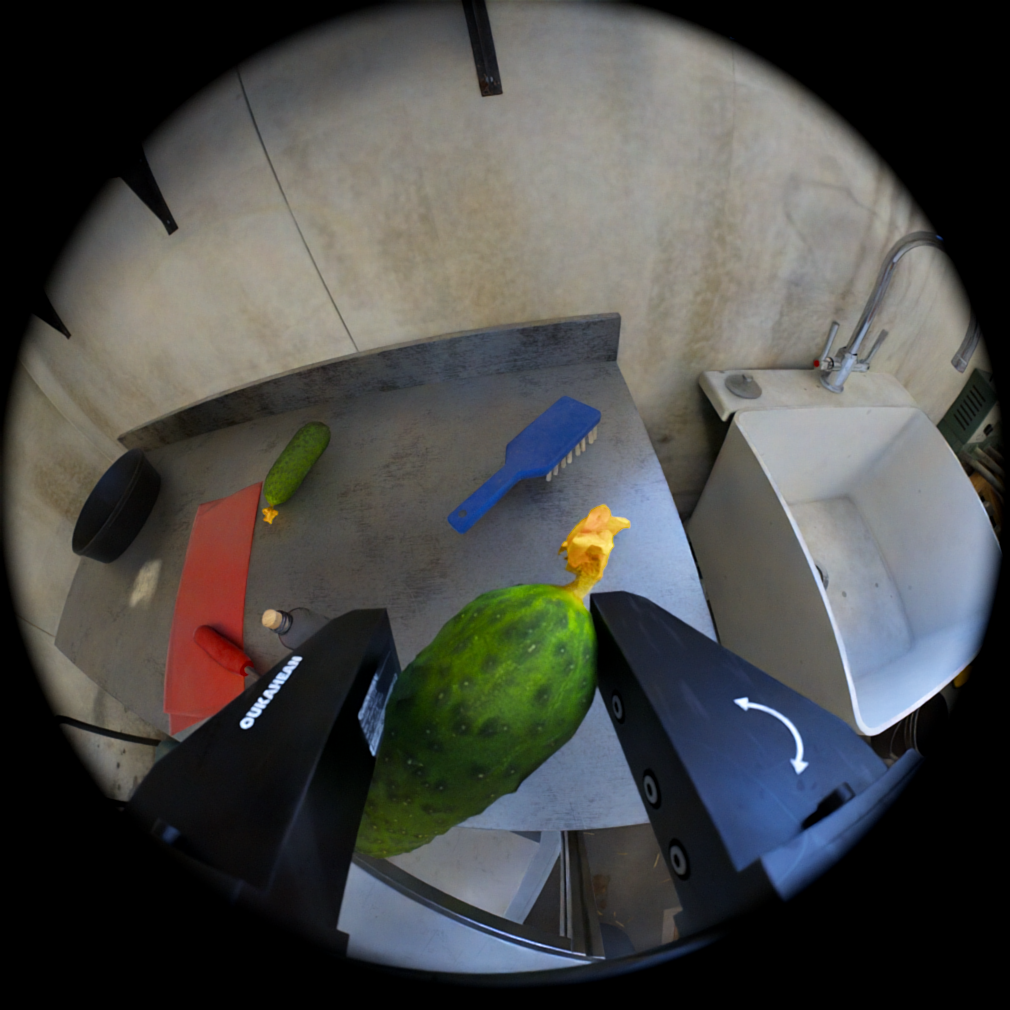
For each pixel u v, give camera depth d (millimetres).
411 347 482
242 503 443
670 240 365
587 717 235
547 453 356
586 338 472
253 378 538
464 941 160
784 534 351
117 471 521
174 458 584
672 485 853
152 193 221
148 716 252
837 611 493
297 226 339
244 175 261
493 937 164
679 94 205
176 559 403
